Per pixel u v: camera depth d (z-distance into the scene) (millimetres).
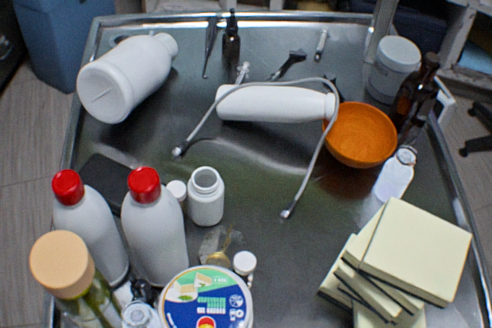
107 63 658
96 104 698
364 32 933
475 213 1715
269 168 713
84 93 694
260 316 573
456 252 455
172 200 481
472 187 1793
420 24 1842
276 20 933
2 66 1858
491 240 1640
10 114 1917
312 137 753
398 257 451
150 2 2046
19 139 1834
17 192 1679
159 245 487
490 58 2082
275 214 665
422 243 461
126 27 907
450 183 700
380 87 785
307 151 735
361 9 1860
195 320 492
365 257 451
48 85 2030
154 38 752
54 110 1938
